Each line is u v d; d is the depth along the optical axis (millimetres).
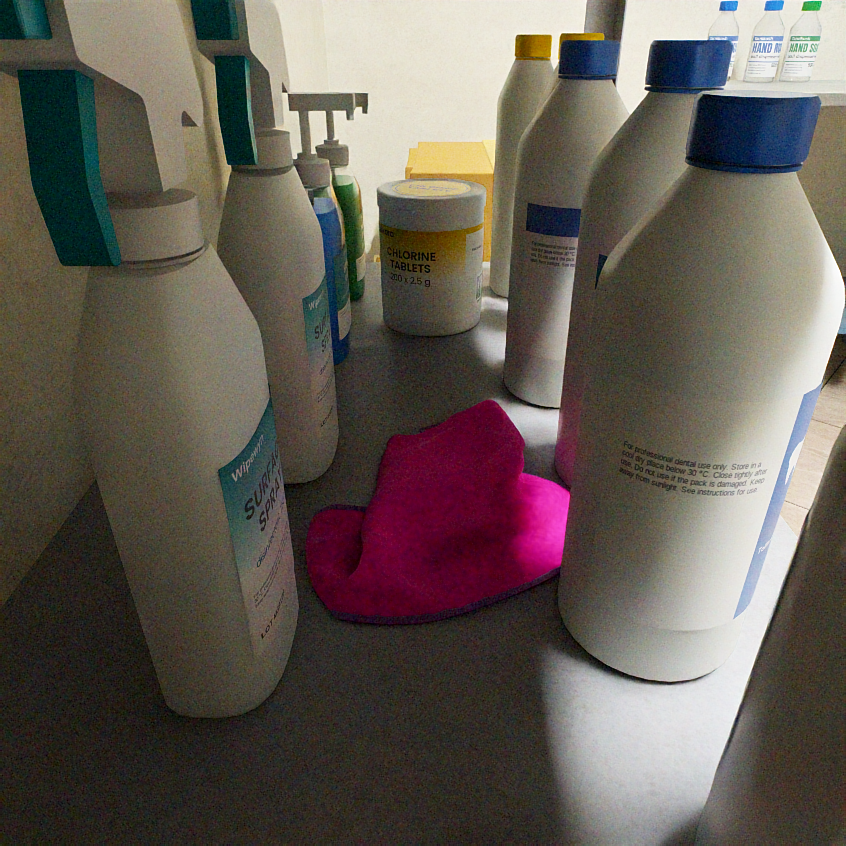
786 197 212
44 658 308
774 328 210
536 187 444
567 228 445
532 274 472
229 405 222
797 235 212
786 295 209
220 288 230
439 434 461
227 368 221
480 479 413
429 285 613
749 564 265
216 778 258
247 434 237
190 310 209
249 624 259
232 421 225
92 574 356
